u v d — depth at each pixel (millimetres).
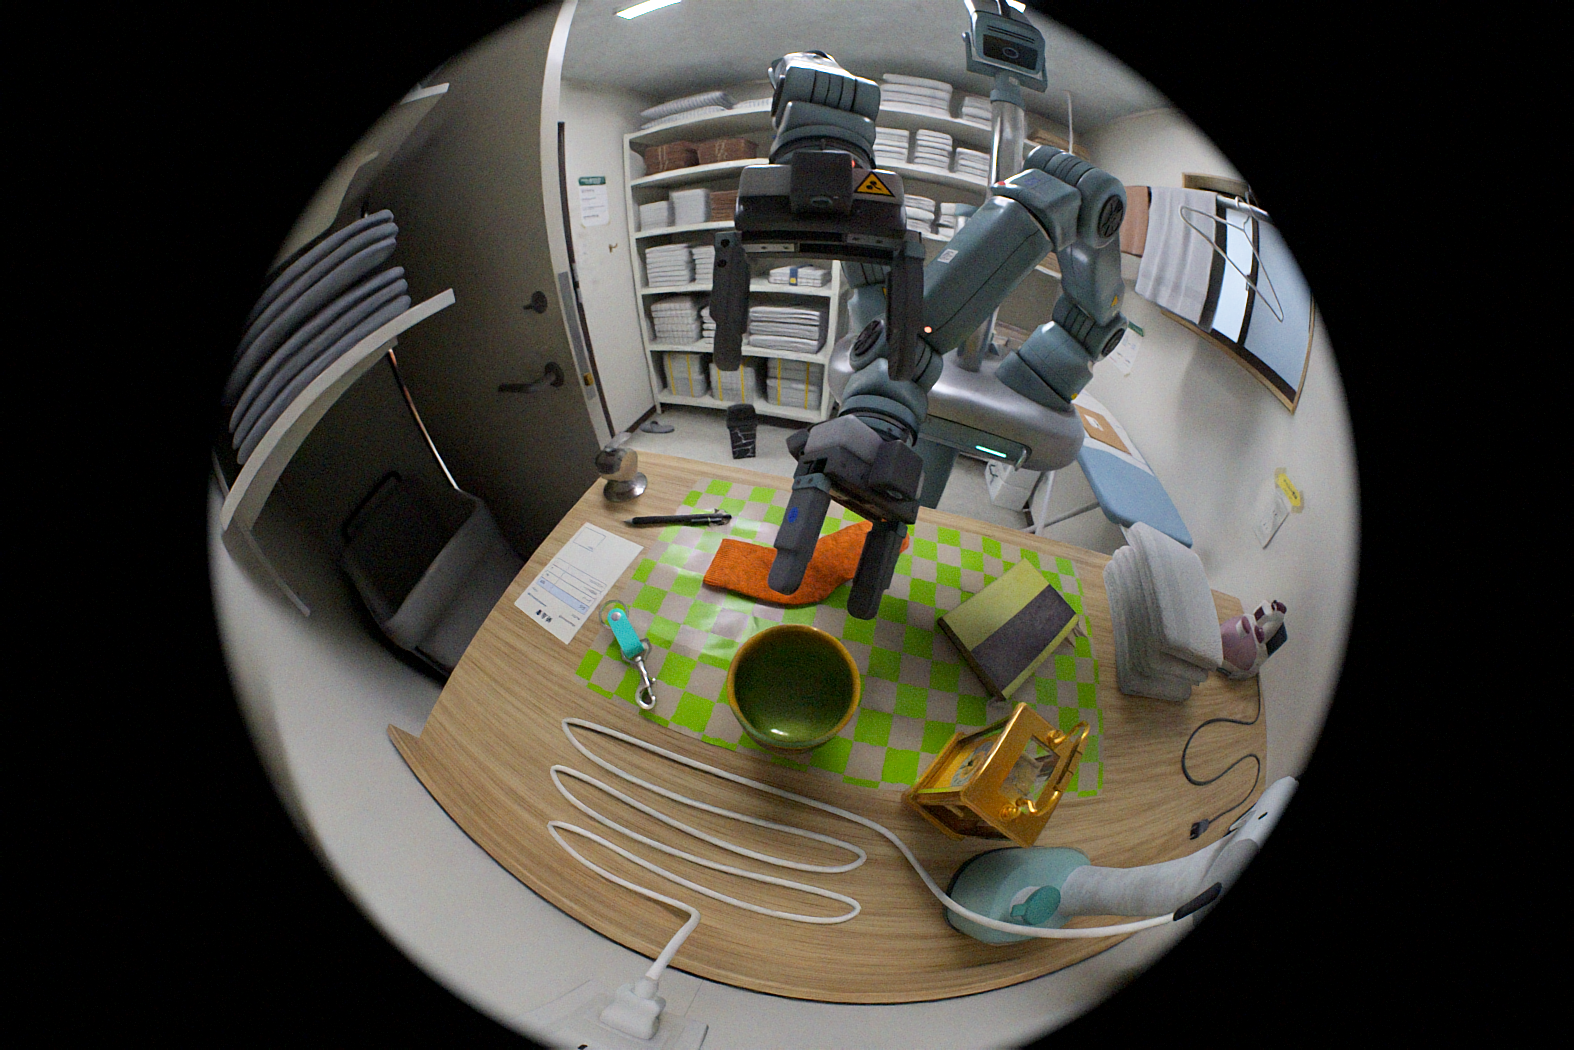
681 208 1353
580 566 386
